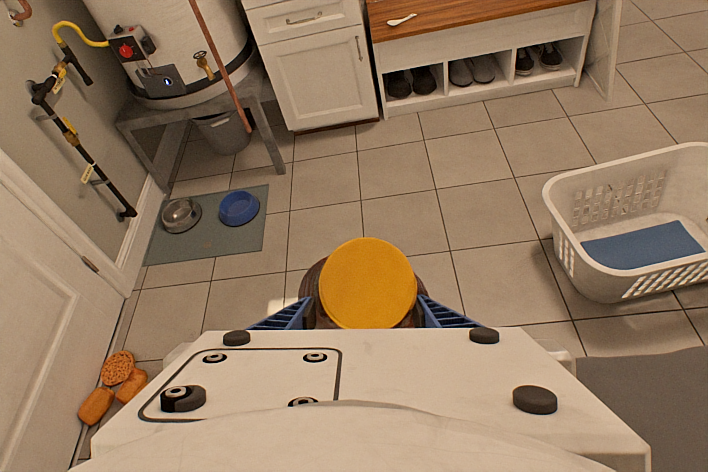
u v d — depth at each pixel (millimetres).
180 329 1686
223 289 1765
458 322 162
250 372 83
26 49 1512
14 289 1332
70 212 1602
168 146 2356
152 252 1982
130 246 1898
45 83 1483
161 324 1721
